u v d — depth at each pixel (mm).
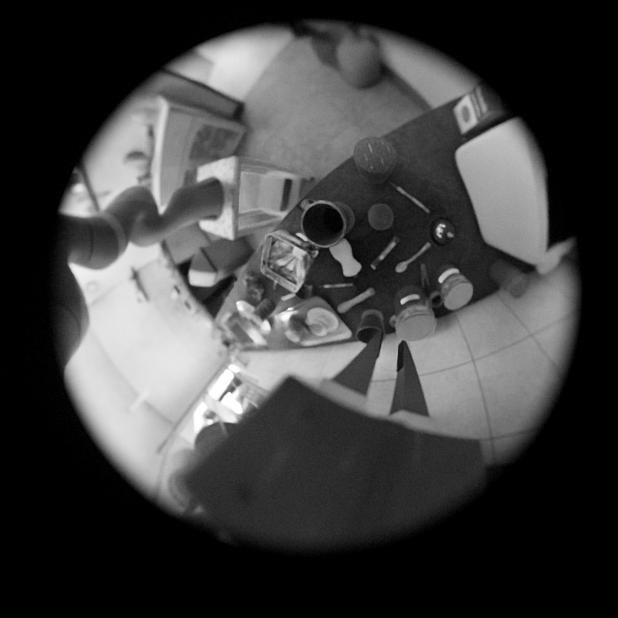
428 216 233
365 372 71
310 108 493
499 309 162
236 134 672
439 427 119
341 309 471
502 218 74
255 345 1218
